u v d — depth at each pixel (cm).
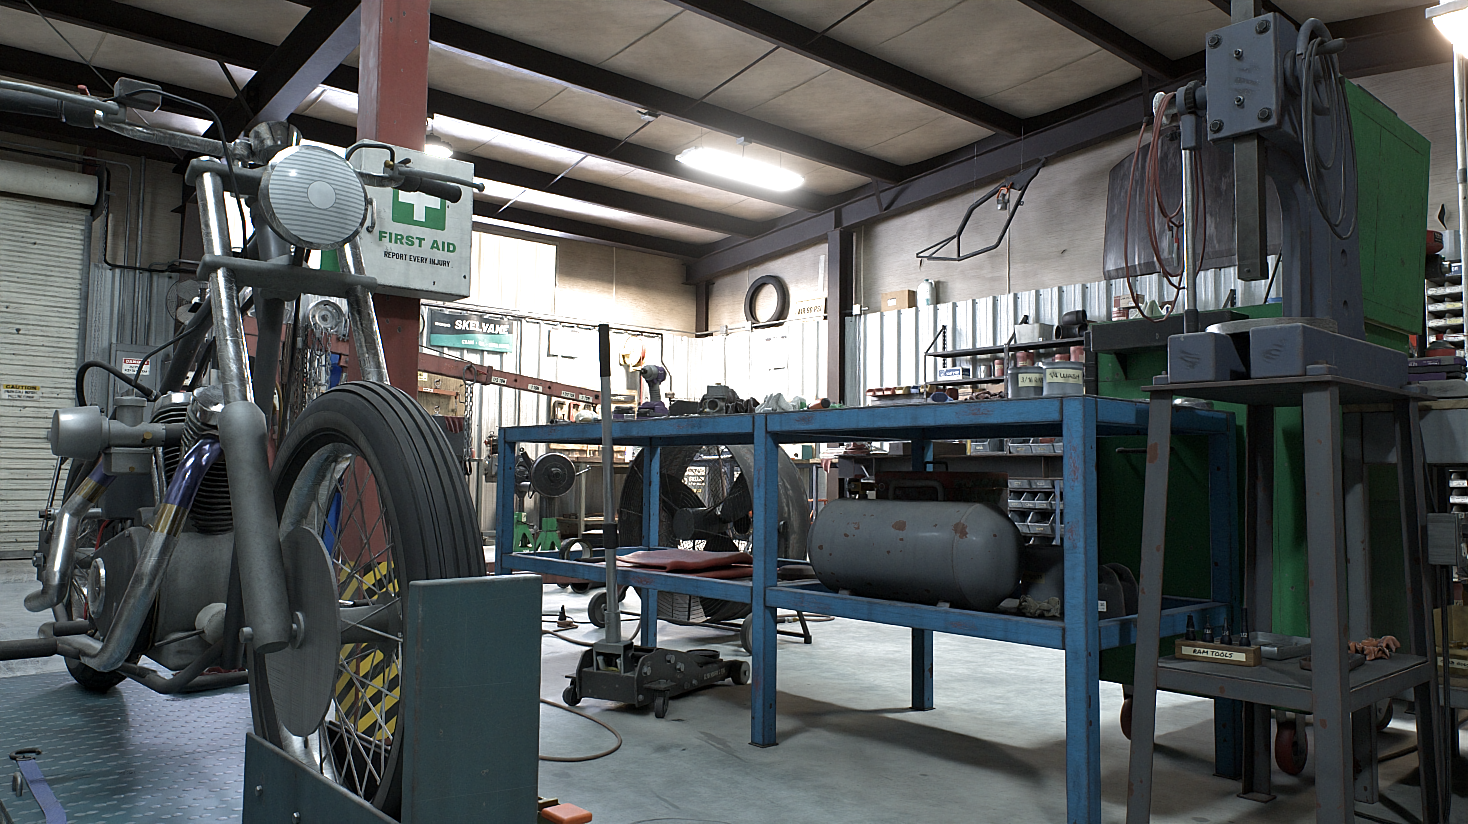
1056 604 259.8
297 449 146.5
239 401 145.3
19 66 737.6
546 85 831.1
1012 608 273.0
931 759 262.9
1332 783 174.0
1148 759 197.6
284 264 163.1
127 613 163.1
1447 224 713.9
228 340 150.3
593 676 311.6
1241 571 257.3
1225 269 810.8
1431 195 721.4
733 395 334.1
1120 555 281.2
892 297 1064.1
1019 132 950.2
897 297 1059.4
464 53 731.7
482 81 817.8
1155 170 215.6
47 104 161.0
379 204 256.8
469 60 782.3
